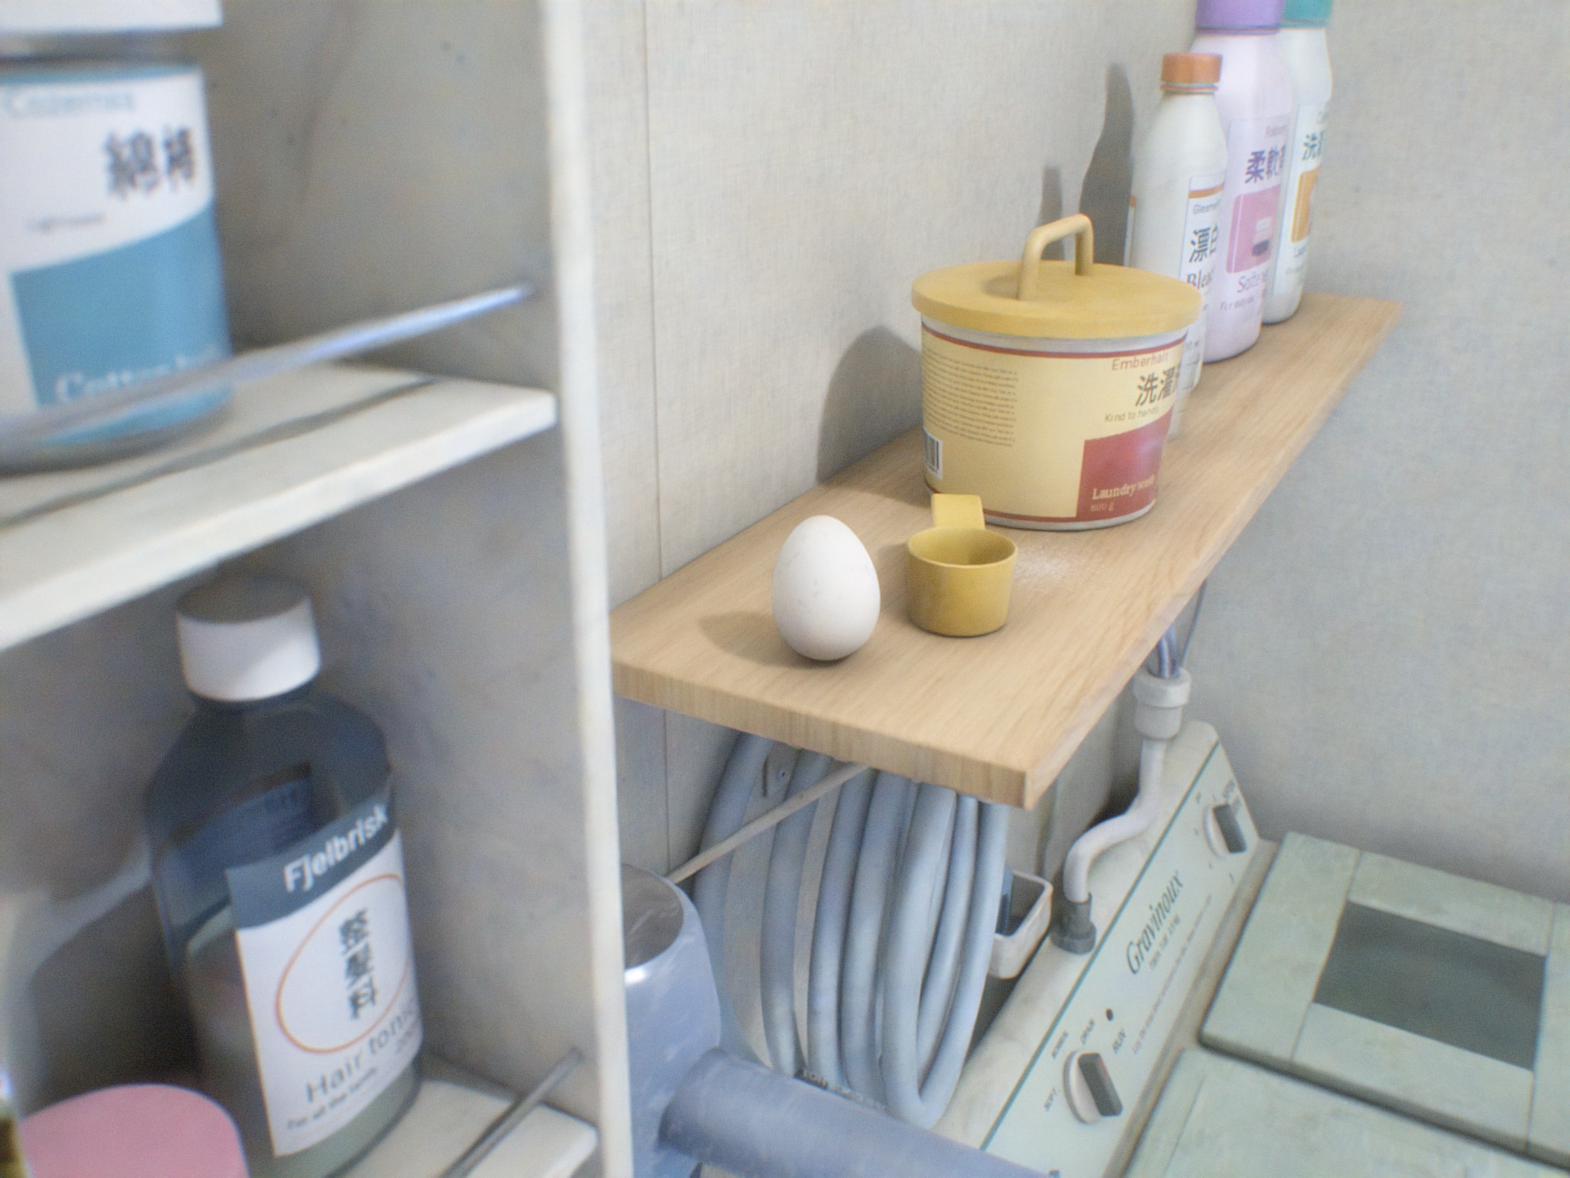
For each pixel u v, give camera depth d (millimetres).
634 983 457
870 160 730
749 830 594
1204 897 1249
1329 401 920
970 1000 868
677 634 580
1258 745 1403
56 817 373
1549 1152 1012
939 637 579
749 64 613
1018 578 635
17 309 249
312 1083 363
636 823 658
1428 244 1178
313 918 349
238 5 326
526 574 343
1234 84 913
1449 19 1117
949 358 677
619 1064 398
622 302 567
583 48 515
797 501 725
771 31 623
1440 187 1160
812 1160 450
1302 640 1345
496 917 393
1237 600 1363
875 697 531
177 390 236
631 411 588
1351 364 987
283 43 323
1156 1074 1097
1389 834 1369
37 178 243
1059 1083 983
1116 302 665
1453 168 1151
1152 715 1094
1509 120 1121
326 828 347
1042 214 969
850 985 688
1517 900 1275
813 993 697
